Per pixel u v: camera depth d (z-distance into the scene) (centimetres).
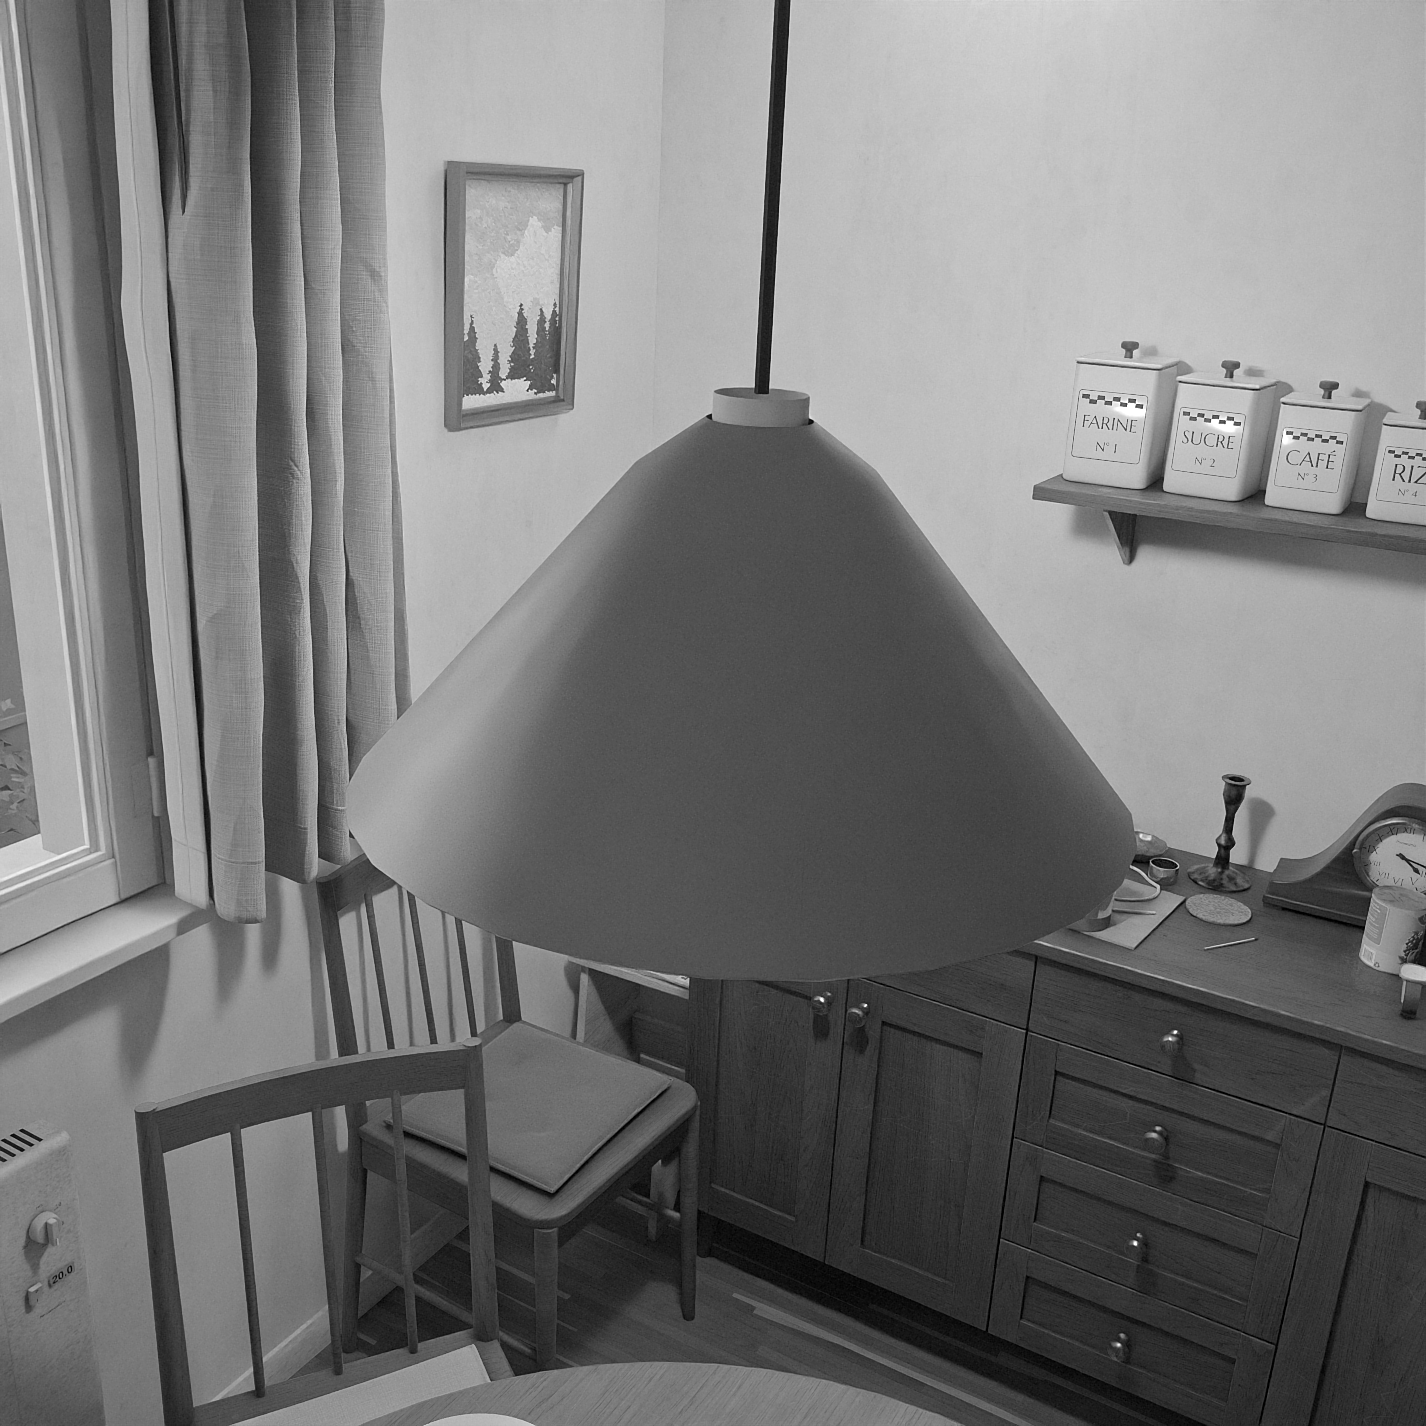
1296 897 220.2
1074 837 56.0
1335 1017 192.9
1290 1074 196.7
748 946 49.1
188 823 180.5
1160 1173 210.7
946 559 250.6
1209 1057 202.0
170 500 166.9
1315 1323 204.7
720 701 52.2
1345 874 215.7
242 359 160.0
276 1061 220.3
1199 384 208.2
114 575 175.8
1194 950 208.8
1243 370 218.1
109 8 160.7
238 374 160.3
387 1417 136.4
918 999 223.8
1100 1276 221.0
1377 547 195.0
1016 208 228.6
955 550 249.3
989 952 51.0
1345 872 215.6
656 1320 253.1
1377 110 200.3
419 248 210.6
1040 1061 215.8
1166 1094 206.8
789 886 49.9
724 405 57.8
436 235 213.0
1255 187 210.6
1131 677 239.6
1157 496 212.0
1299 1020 192.7
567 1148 218.0
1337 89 202.1
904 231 238.7
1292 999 196.8
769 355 58.2
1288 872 223.5
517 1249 268.5
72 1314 184.1
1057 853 54.7
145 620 182.0
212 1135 166.4
